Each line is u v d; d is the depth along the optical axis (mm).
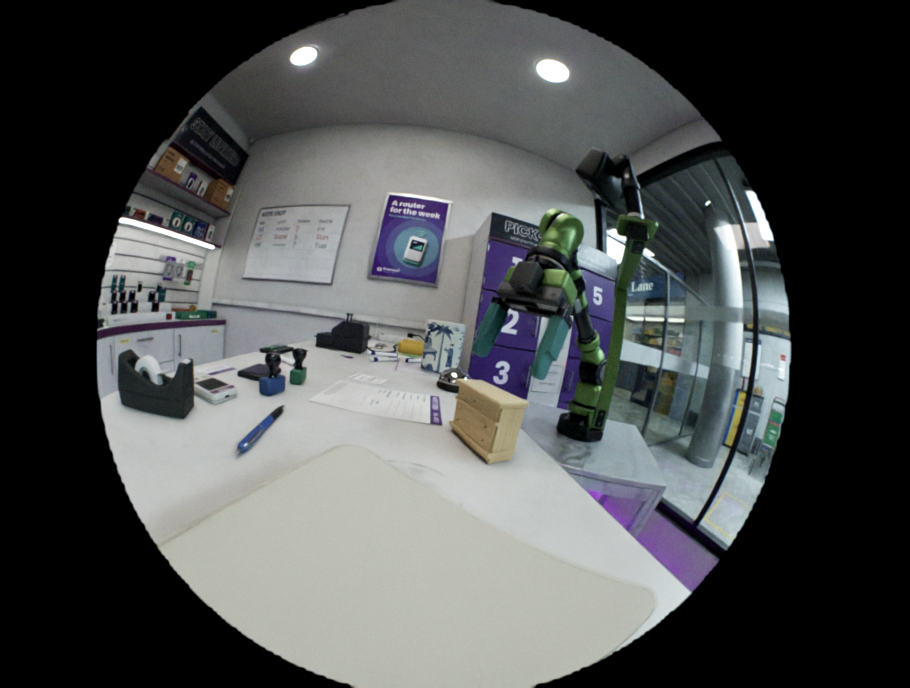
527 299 295
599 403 500
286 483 107
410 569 73
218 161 866
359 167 1418
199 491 88
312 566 59
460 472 232
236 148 986
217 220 1254
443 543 93
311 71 589
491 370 1269
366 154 1408
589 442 634
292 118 1087
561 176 1599
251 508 75
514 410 257
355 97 1016
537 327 1240
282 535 69
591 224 1673
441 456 261
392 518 106
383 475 145
